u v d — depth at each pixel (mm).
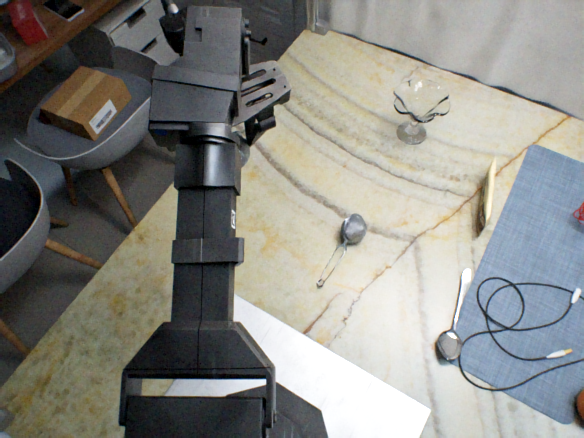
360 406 676
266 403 271
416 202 865
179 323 288
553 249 799
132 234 864
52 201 1939
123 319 779
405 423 660
